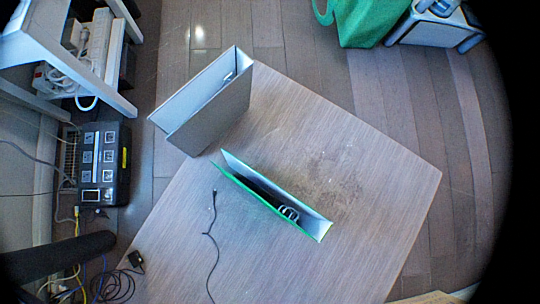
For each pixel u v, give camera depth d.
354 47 0.923
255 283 0.774
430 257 0.793
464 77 0.922
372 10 0.709
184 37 0.929
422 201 0.826
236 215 0.811
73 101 0.879
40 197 0.755
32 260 0.420
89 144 0.750
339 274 0.781
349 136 0.864
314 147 0.855
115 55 0.722
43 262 0.447
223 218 0.809
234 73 0.701
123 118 0.837
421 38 0.895
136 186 0.826
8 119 0.633
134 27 0.838
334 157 0.850
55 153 0.842
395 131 0.873
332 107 0.883
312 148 0.854
